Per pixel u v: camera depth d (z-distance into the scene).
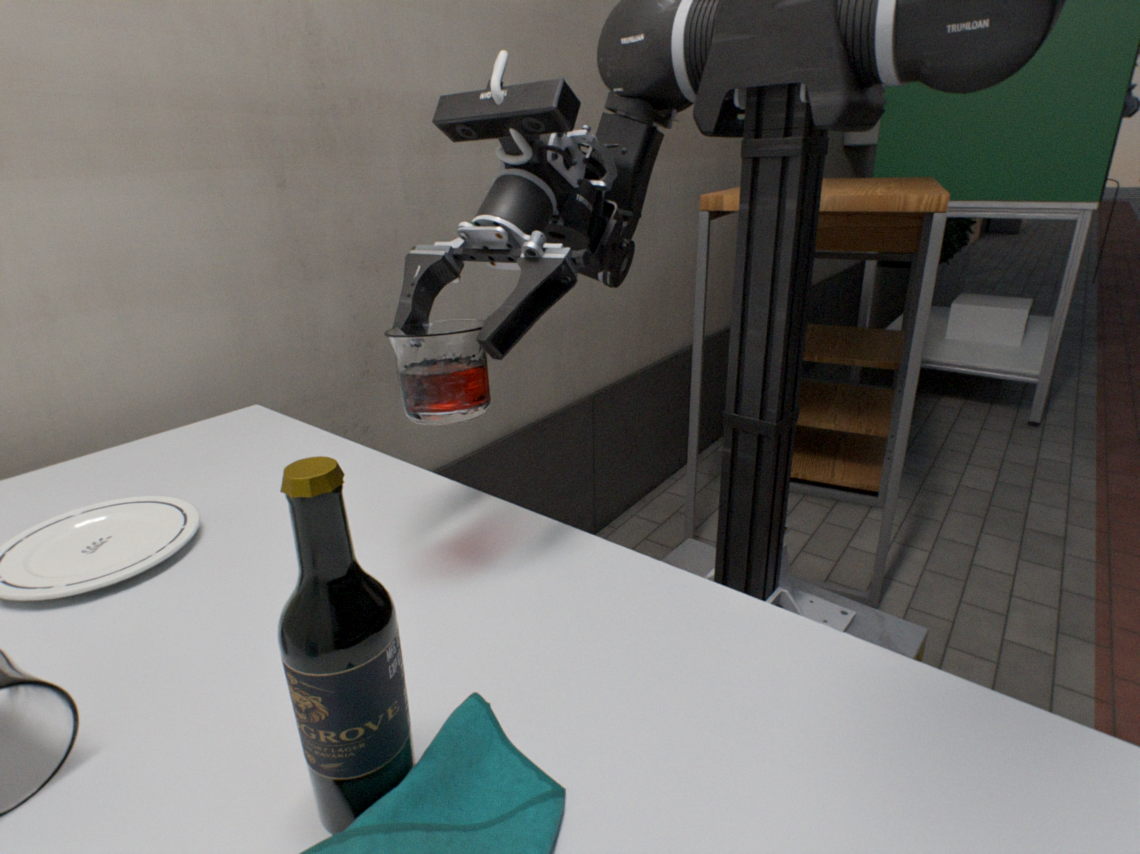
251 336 1.031
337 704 0.301
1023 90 2.372
